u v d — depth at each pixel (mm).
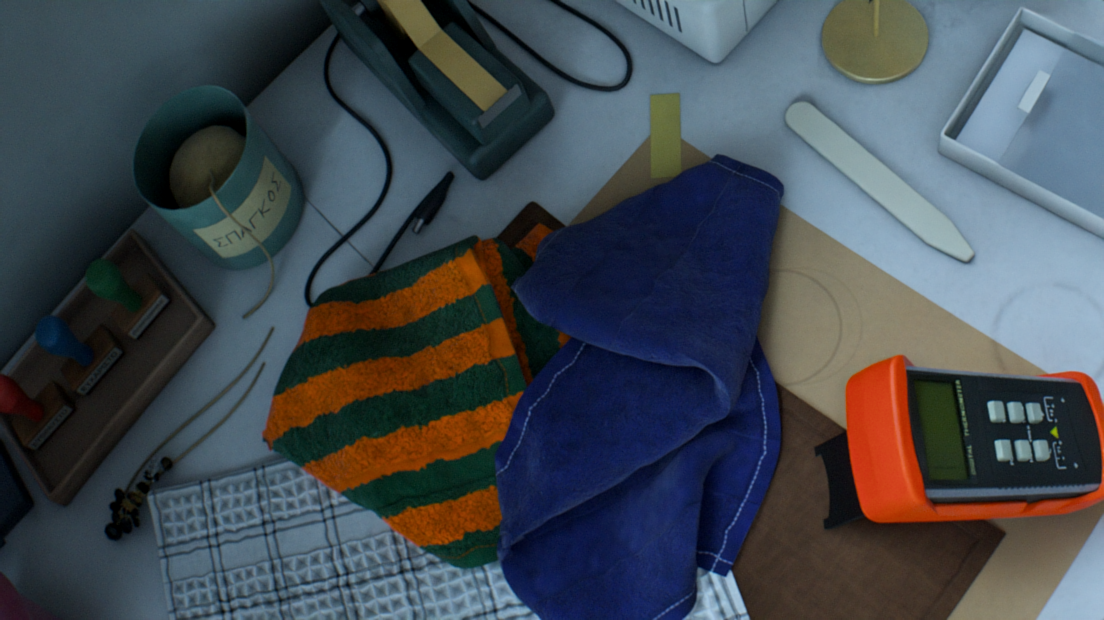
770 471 520
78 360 522
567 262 554
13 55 492
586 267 554
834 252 599
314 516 501
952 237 597
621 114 657
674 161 636
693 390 526
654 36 692
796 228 609
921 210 608
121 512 495
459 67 610
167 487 507
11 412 478
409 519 483
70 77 536
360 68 683
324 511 503
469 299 543
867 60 670
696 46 668
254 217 567
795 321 575
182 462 518
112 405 532
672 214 596
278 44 687
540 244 575
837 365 559
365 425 498
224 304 580
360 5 624
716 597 481
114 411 529
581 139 647
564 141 647
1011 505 452
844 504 494
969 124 636
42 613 406
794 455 529
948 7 699
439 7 669
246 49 662
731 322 548
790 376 556
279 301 582
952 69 670
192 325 552
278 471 515
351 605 472
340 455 496
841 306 579
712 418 521
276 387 516
